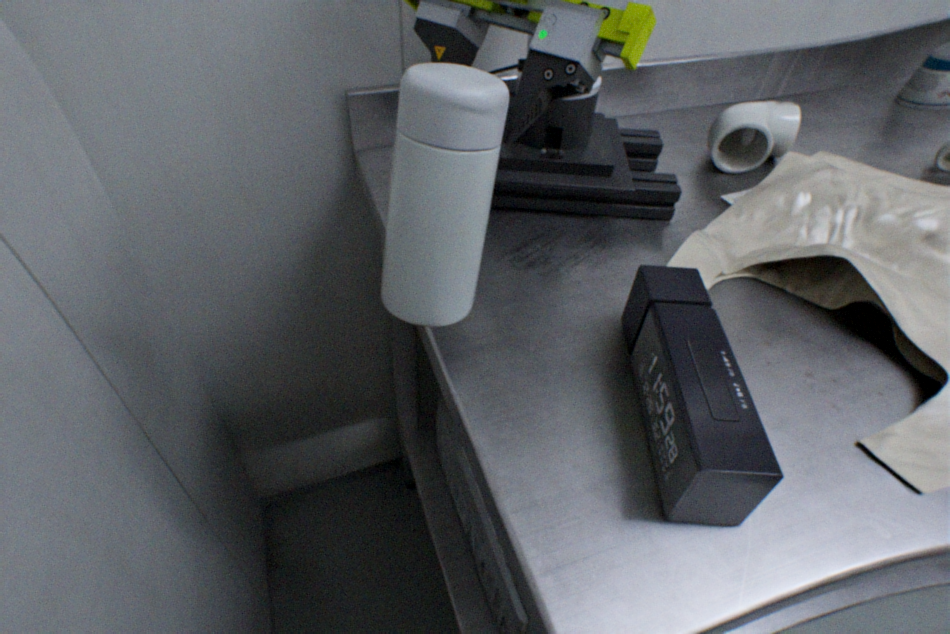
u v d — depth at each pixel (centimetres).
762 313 49.9
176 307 81.7
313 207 77.9
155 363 71.9
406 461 120.9
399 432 118.1
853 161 72.4
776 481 30.3
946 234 53.5
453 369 43.9
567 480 36.8
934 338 45.7
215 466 91.2
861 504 36.1
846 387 43.5
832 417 41.3
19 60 53.9
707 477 30.5
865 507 35.9
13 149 47.8
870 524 35.1
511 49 71.7
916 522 35.5
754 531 34.4
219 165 69.3
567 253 56.2
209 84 62.5
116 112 61.3
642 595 31.4
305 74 65.3
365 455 126.9
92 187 62.9
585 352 45.7
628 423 40.4
